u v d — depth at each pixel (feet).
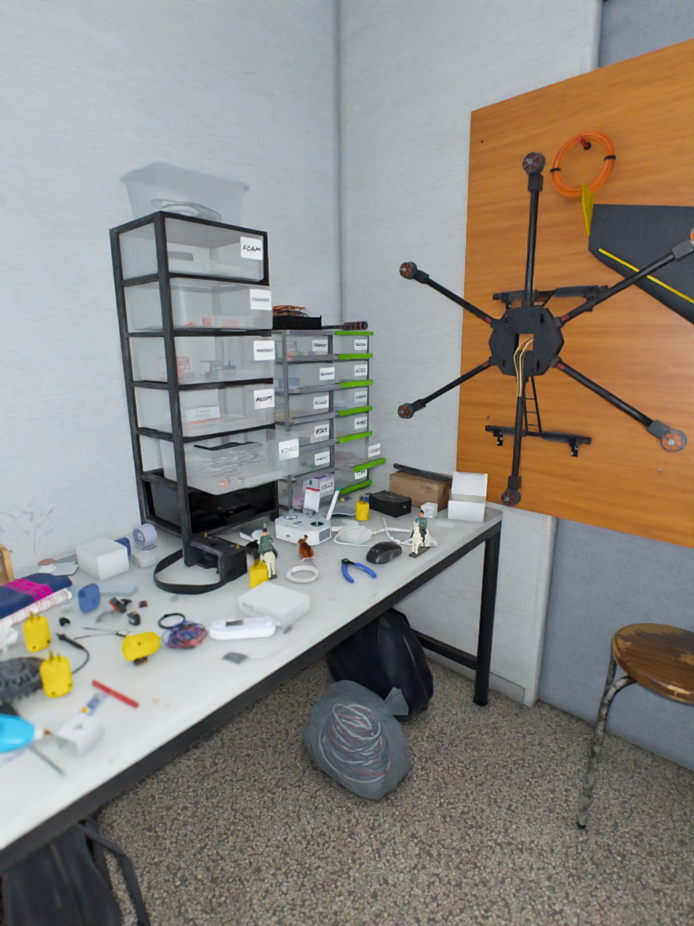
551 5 4.232
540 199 4.503
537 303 4.702
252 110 5.153
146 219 3.698
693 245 3.328
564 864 3.929
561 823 4.284
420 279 4.952
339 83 5.949
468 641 6.160
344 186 6.192
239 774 4.839
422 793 4.616
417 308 5.789
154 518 4.671
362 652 5.482
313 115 5.760
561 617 5.455
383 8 5.352
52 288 4.047
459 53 4.877
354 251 6.275
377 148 5.754
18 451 4.051
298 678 6.265
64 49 3.810
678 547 4.529
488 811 4.419
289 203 5.711
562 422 4.748
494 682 5.979
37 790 1.956
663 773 4.763
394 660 5.298
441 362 5.701
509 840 4.145
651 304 4.057
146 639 2.787
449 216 5.294
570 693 5.540
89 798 2.066
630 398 4.299
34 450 4.141
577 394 4.604
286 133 5.520
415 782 4.737
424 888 3.774
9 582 3.512
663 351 4.060
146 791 4.639
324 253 6.242
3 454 3.973
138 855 4.030
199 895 3.726
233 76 4.927
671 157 3.769
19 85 3.636
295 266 5.929
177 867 3.937
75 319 4.218
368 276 6.195
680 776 4.720
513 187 4.649
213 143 4.892
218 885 3.802
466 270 5.140
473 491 5.163
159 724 2.321
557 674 5.610
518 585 5.538
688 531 4.170
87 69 3.956
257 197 5.377
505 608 5.707
